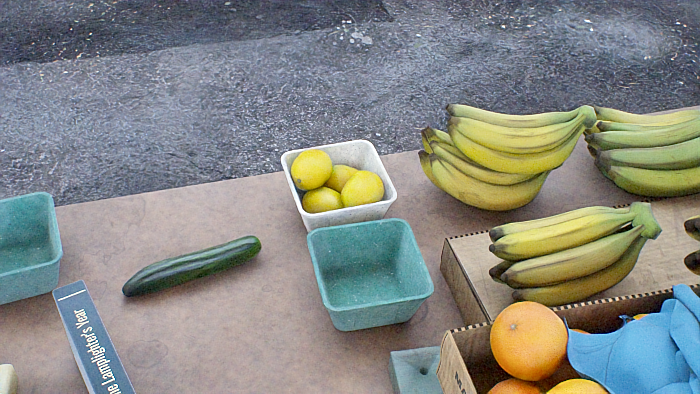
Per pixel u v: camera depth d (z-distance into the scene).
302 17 3.022
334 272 1.101
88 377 0.814
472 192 1.153
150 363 0.986
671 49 2.950
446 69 2.799
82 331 0.853
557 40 2.967
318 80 2.721
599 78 2.793
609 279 0.977
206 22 2.970
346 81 2.723
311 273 1.104
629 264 0.973
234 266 1.101
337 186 1.169
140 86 2.658
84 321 0.863
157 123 2.516
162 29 2.923
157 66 2.747
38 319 1.029
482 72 2.793
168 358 0.992
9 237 1.109
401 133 2.524
